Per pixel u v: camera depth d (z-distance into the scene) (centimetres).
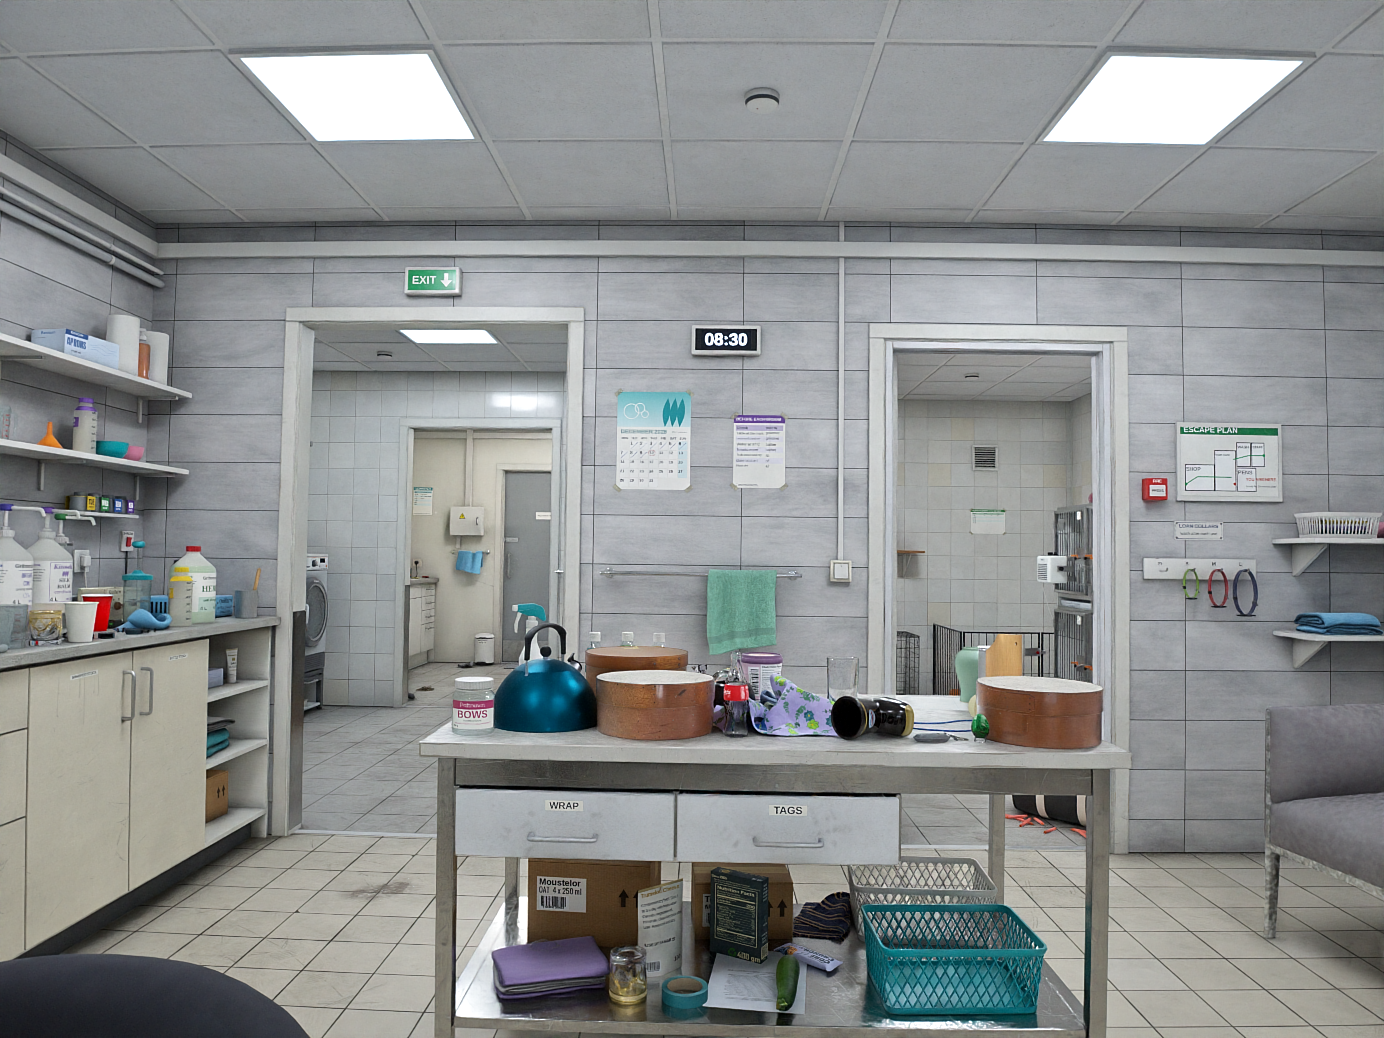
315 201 363.8
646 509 379.3
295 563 383.6
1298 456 372.7
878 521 375.3
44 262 322.5
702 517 378.5
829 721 199.1
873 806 181.3
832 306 380.5
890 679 373.9
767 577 367.3
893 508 388.9
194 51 252.4
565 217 380.2
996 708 189.2
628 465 380.1
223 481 384.7
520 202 366.1
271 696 380.5
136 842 284.0
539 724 194.2
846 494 377.3
